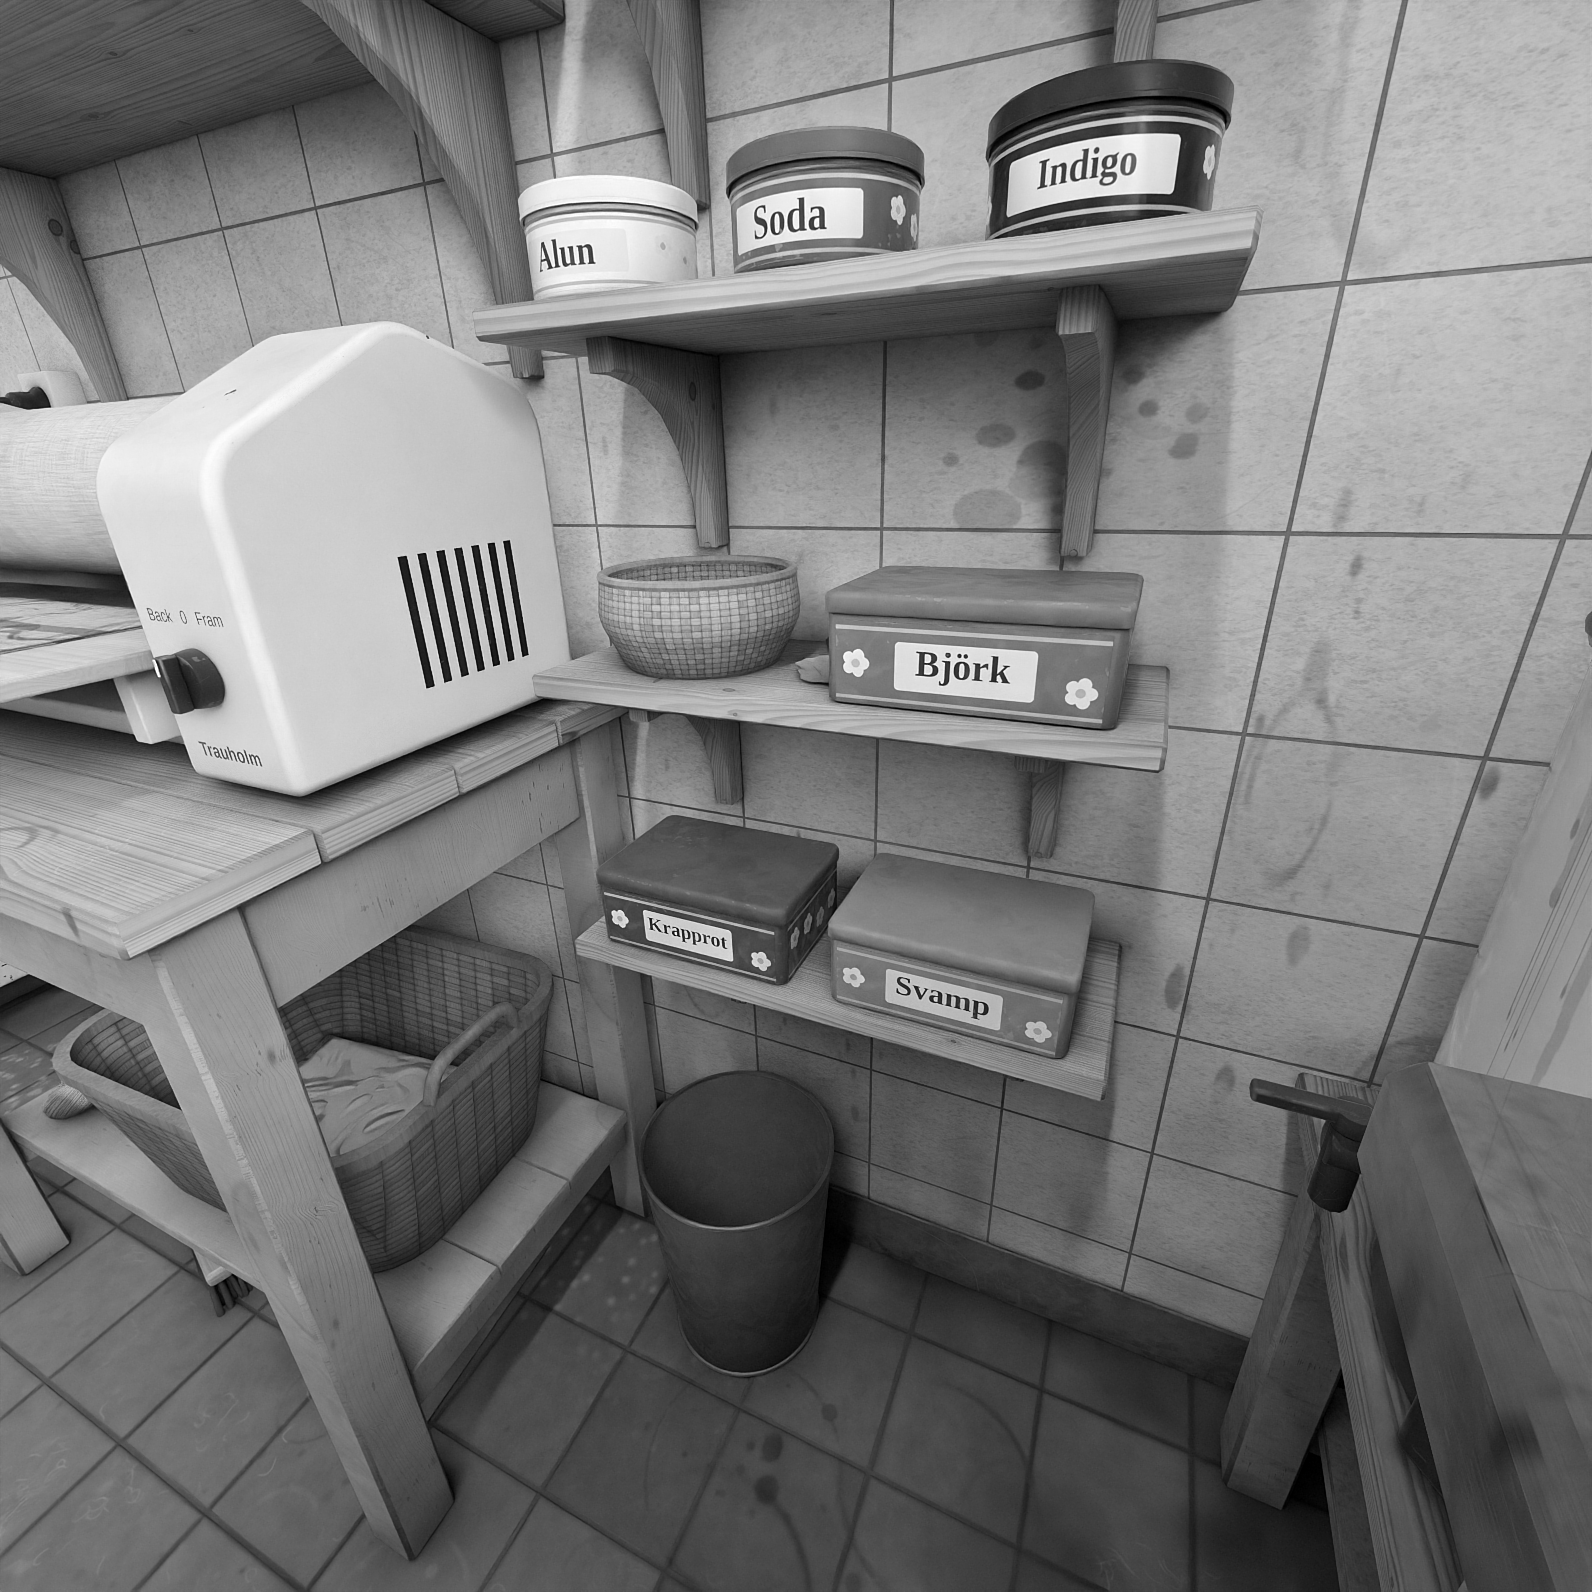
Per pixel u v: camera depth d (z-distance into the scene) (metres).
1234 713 0.605
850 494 0.665
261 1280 0.606
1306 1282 0.649
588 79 0.627
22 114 0.745
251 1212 0.556
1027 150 0.390
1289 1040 0.685
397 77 0.571
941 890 0.660
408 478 0.570
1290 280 0.498
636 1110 0.999
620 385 0.715
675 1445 0.824
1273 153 0.479
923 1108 0.894
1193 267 0.380
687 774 0.853
